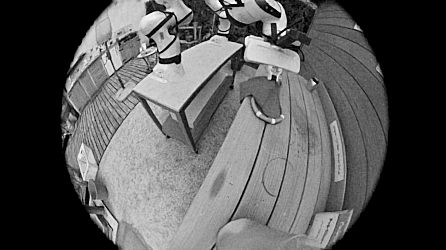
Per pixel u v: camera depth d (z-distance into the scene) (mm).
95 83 1024
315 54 647
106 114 990
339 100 328
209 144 1081
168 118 922
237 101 1459
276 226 148
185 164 931
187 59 642
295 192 202
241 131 283
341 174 176
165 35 279
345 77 266
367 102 110
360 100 159
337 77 345
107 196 407
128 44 1516
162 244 360
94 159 546
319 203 171
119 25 855
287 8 845
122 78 1486
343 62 259
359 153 130
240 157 245
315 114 390
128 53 1726
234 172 224
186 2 1267
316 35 578
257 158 249
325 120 388
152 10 1333
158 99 420
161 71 433
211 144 1084
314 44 652
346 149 216
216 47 833
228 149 252
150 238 358
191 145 774
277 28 196
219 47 841
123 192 570
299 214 161
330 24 250
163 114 1182
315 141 303
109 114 996
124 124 997
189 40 1642
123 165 739
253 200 190
